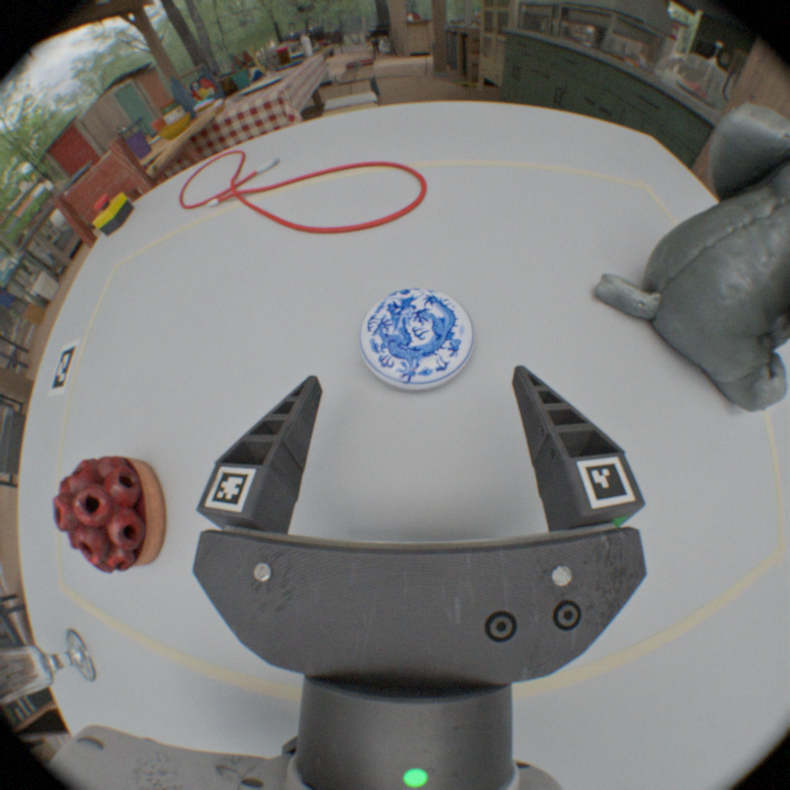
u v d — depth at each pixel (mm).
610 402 167
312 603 62
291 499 115
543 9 559
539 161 261
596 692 104
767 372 106
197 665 130
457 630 55
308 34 1769
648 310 158
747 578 101
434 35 1750
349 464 172
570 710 102
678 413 158
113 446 195
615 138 298
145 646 133
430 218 232
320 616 60
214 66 4037
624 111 606
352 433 178
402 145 288
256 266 235
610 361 176
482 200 236
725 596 103
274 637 55
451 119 315
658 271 144
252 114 652
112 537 121
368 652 53
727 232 85
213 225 275
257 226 257
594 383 172
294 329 206
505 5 786
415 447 172
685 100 302
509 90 1377
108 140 2769
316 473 172
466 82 2182
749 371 109
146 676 121
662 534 135
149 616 143
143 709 104
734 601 99
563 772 76
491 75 1655
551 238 215
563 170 253
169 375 209
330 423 181
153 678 121
